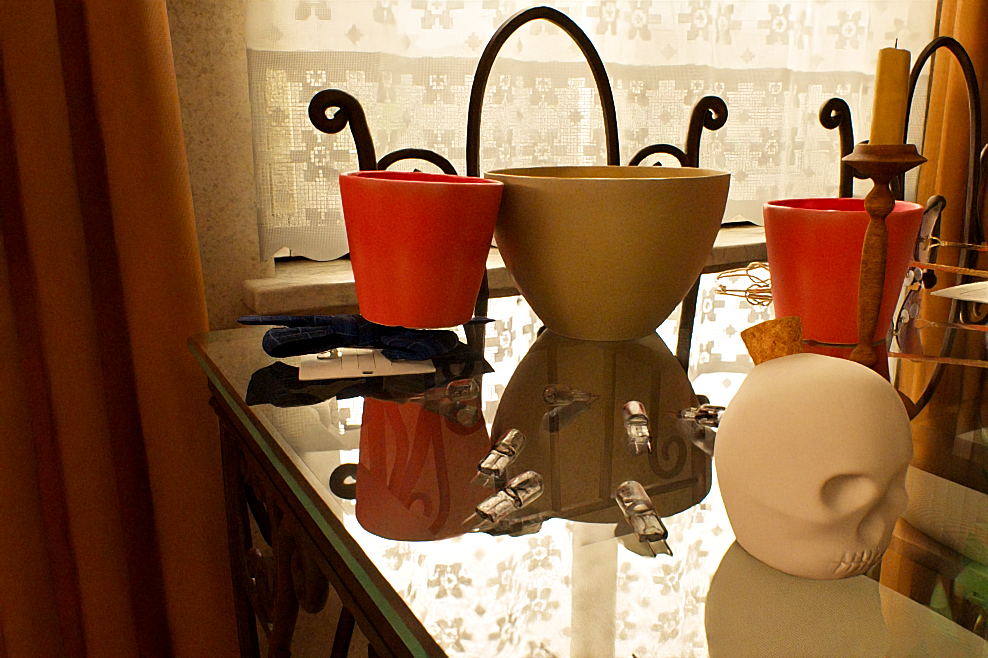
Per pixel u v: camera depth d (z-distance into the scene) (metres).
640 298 0.570
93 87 0.751
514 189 0.559
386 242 0.518
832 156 1.321
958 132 1.311
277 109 0.916
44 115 0.702
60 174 0.719
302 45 0.910
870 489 0.266
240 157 0.934
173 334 0.806
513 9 1.016
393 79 0.963
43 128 0.703
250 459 0.511
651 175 0.686
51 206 0.718
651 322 0.597
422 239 0.515
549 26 1.068
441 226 0.514
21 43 0.682
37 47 0.690
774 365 0.289
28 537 0.753
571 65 1.075
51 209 0.719
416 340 0.542
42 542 0.766
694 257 0.571
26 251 0.785
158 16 0.757
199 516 0.855
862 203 0.638
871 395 0.263
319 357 0.558
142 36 0.742
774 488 0.274
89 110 0.802
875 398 0.263
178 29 0.877
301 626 1.091
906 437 0.267
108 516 0.801
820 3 1.274
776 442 0.272
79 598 0.811
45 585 0.773
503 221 0.581
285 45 0.943
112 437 0.884
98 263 0.840
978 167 1.112
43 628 0.776
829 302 0.578
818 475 0.264
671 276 0.567
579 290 0.567
